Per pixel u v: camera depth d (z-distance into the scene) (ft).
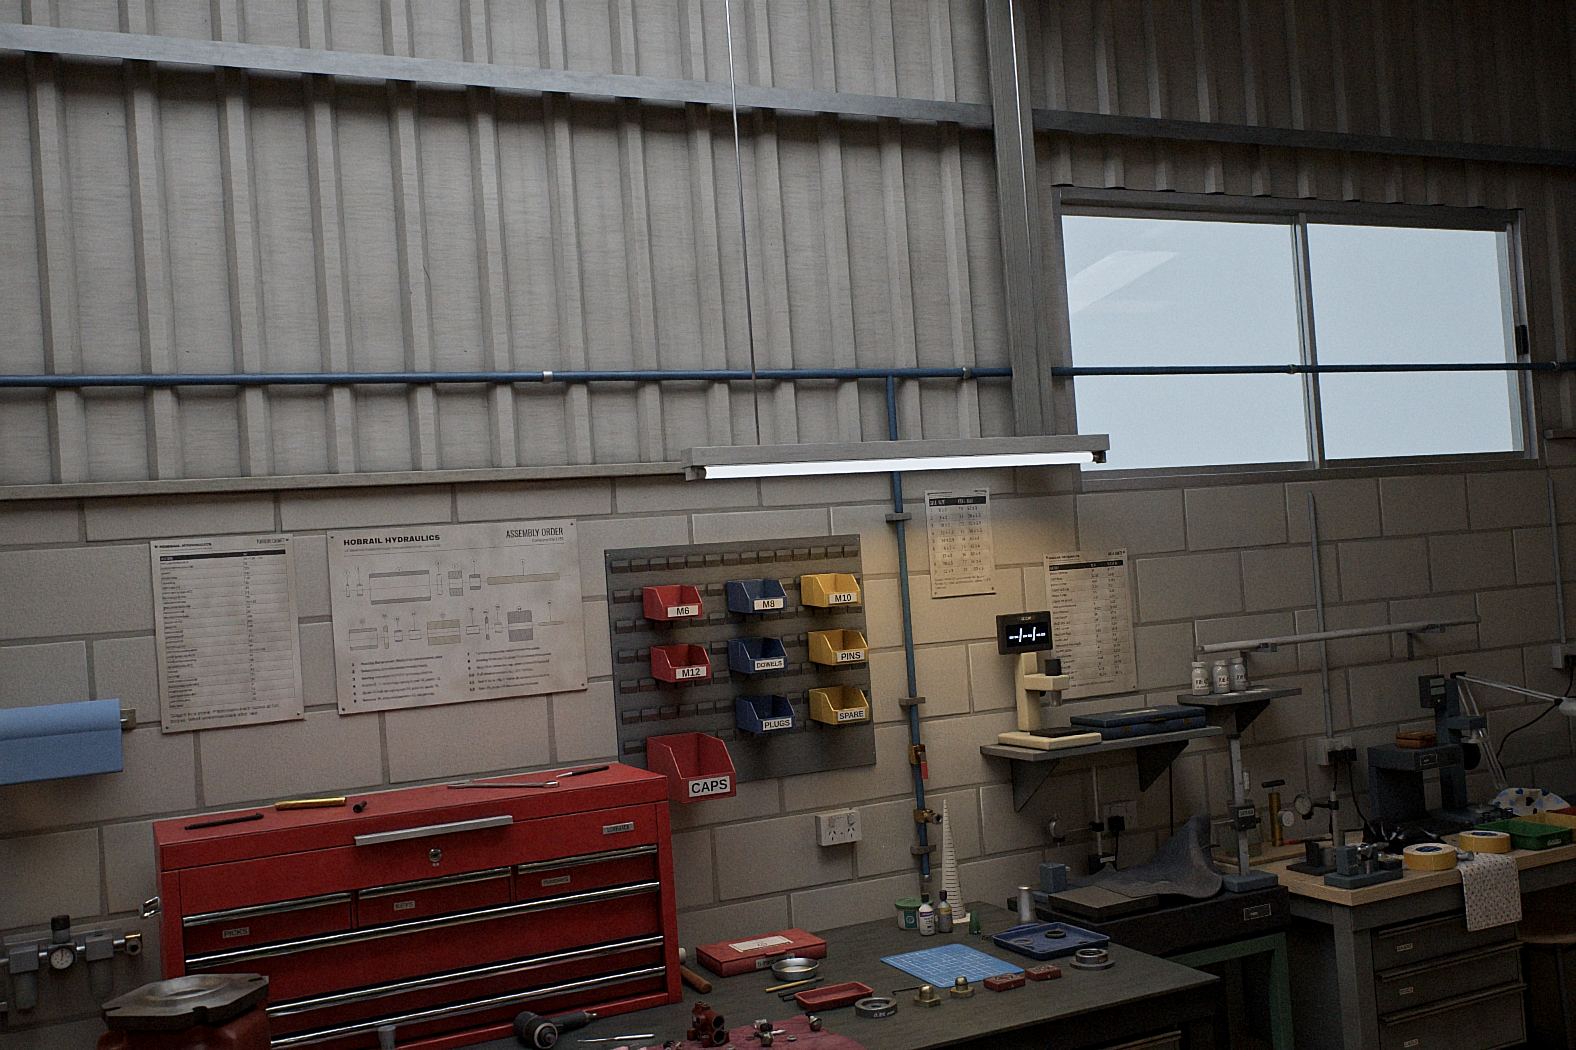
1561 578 16.807
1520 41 17.036
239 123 10.962
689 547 12.357
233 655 10.804
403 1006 9.999
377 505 11.308
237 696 10.802
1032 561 13.830
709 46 12.699
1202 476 14.760
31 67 10.420
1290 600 15.146
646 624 12.134
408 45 11.528
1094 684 14.036
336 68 11.006
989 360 13.753
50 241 10.389
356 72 11.067
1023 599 13.771
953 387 13.572
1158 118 14.285
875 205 13.317
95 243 10.582
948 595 13.402
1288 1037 12.904
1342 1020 12.791
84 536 10.449
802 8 13.101
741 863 12.434
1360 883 12.702
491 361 11.701
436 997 10.095
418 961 10.055
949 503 13.455
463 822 10.080
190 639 10.687
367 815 9.878
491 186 11.746
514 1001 10.232
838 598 12.394
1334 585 15.411
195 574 10.722
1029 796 13.368
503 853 10.238
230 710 10.777
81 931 10.316
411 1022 9.932
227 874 9.481
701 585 12.356
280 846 9.624
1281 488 15.166
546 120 12.026
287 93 11.195
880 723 13.068
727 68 12.761
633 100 12.294
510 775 11.643
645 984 10.728
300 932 9.744
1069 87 14.297
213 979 8.577
